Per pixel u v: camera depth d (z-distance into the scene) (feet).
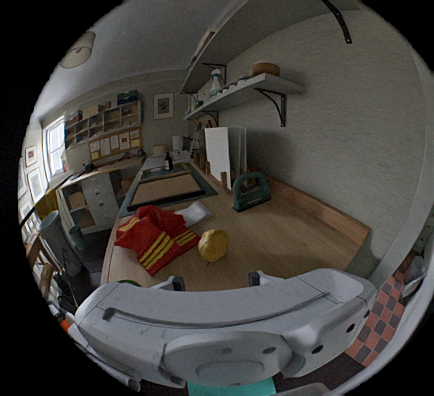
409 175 0.556
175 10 1.090
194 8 1.235
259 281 0.420
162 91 5.623
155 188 2.001
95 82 2.820
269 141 2.027
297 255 1.006
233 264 0.955
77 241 3.060
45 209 1.420
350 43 0.494
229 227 1.343
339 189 1.243
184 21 1.774
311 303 0.212
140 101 5.230
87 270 2.570
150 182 2.246
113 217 4.997
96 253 3.487
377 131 0.743
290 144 1.698
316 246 1.070
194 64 2.260
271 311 0.204
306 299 0.222
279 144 1.867
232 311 0.212
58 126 2.409
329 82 0.957
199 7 1.237
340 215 1.192
